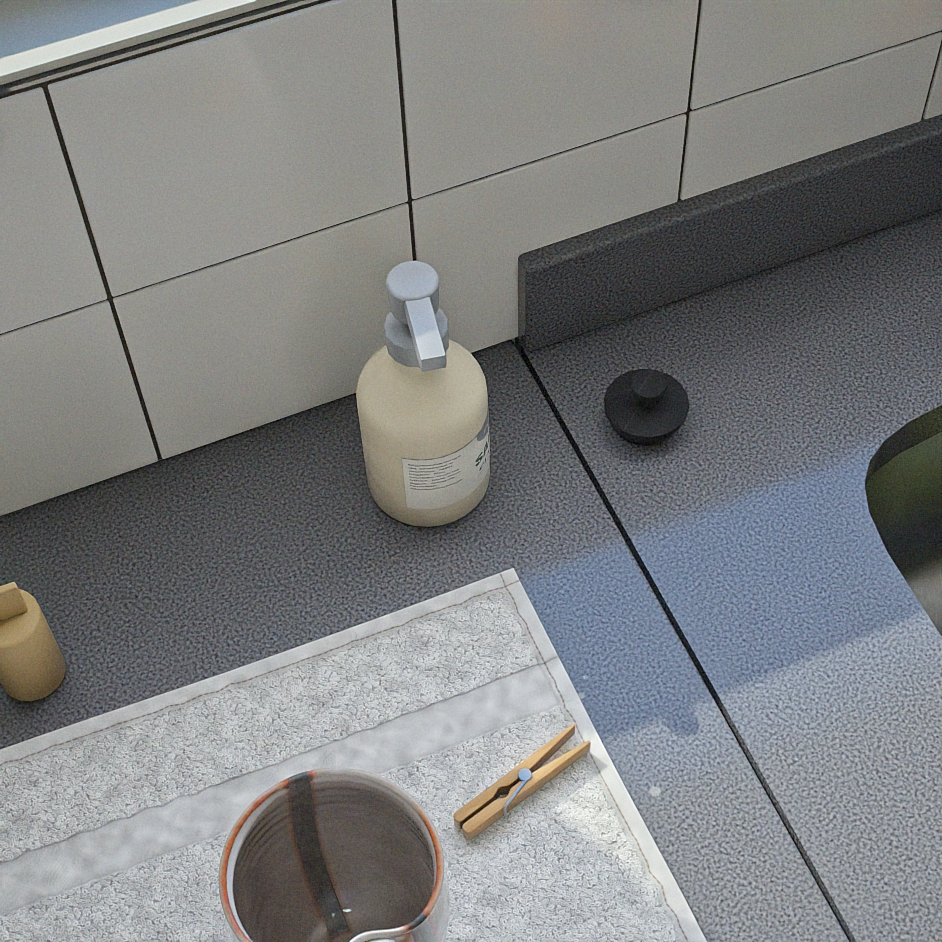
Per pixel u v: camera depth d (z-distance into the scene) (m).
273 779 0.778
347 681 0.805
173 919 0.741
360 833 0.709
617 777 0.774
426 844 0.666
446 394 0.789
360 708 0.797
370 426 0.803
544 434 0.891
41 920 0.742
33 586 0.845
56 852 0.760
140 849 0.760
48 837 0.764
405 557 0.849
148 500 0.873
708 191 0.892
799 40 0.827
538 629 0.819
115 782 0.779
